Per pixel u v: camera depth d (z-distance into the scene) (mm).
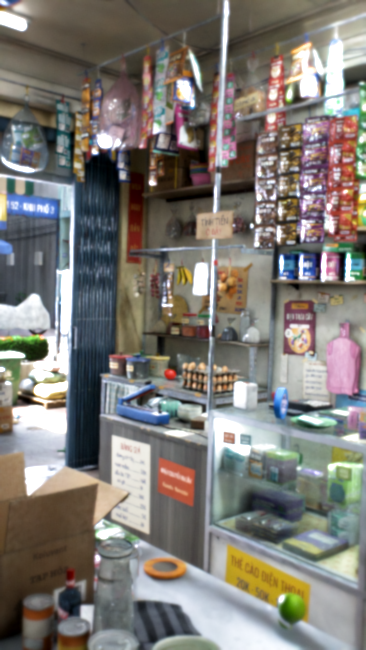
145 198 5171
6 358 7389
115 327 5107
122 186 5029
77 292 4850
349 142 2229
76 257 4825
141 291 4723
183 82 3298
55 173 4779
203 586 1410
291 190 2417
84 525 1273
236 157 4144
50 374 7657
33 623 1117
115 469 3191
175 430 2971
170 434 2885
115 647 969
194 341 4796
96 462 5067
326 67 3601
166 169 4663
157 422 3046
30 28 3842
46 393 7378
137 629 1177
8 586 1172
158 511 2945
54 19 3701
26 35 3951
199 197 4709
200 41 3949
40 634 1120
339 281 3690
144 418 3113
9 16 3611
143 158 5133
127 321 5124
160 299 5046
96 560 1487
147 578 1440
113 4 3480
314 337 3977
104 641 984
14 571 1178
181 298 4885
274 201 2485
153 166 4428
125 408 3227
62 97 4348
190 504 2782
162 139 4285
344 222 2244
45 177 4785
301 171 2375
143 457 3023
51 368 7630
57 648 1151
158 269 5101
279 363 4191
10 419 6150
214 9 3499
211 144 4002
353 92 2217
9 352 7467
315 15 3499
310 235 2347
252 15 3558
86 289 4939
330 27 3336
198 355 4765
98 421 5052
